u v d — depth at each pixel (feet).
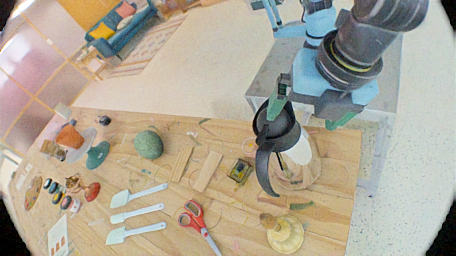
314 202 1.504
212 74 7.938
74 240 2.353
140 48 14.167
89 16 14.406
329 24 2.065
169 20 15.206
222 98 6.781
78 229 2.443
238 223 1.662
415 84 4.111
